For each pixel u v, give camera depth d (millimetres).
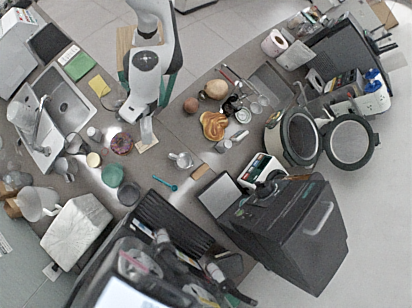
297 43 860
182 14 1875
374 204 523
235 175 893
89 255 625
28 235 463
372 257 379
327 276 357
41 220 553
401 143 508
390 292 206
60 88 790
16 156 520
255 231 389
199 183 831
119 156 725
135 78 369
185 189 808
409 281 160
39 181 572
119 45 822
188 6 1727
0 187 373
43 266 417
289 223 331
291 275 390
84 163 668
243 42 2141
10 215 383
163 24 393
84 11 1411
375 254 375
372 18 708
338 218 356
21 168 531
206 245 758
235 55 970
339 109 853
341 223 361
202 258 801
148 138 535
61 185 617
